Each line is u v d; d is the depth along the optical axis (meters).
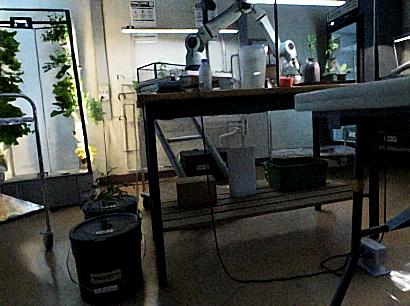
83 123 2.590
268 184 1.889
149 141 1.194
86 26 3.188
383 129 3.447
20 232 2.050
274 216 1.994
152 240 1.748
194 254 1.532
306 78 1.655
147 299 1.179
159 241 1.239
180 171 1.949
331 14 3.680
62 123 3.203
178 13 3.439
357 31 3.280
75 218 2.267
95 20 3.167
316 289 1.163
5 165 2.616
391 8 3.338
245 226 1.857
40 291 1.293
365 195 1.543
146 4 3.334
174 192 2.254
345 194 1.559
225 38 3.615
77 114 2.729
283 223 1.860
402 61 3.465
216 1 3.547
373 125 1.488
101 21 3.183
